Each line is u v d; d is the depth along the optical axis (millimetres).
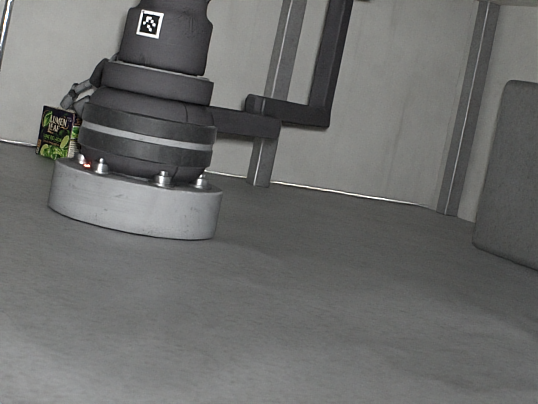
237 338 601
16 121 1467
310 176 1719
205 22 934
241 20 1603
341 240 1147
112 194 891
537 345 758
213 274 788
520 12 1699
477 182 1753
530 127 1262
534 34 1661
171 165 918
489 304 908
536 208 1235
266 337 618
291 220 1238
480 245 1325
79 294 627
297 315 700
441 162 1853
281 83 1570
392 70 1754
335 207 1509
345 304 775
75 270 695
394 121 1777
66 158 981
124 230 894
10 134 1466
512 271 1179
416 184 1826
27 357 475
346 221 1352
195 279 753
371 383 559
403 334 706
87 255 757
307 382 536
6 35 1412
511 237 1270
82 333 539
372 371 586
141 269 748
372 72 1736
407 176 1813
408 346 671
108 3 1496
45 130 1383
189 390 480
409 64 1768
